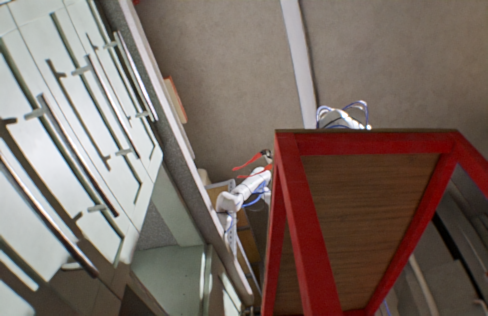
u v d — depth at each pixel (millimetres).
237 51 2118
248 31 2036
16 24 335
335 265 964
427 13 1920
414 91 2287
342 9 1939
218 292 977
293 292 1056
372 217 833
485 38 1989
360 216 829
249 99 2336
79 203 421
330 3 1918
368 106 2371
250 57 2144
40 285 307
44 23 404
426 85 2254
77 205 415
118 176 549
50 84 394
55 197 364
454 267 2256
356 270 988
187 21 1988
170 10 1941
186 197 894
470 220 3228
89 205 444
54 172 382
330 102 2353
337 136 655
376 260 959
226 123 2455
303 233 441
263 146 2586
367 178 748
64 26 444
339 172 735
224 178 2782
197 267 922
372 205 805
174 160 817
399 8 1914
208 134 2512
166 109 745
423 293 2148
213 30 2029
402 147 649
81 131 451
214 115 2412
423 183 764
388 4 1903
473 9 1866
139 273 956
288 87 2280
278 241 824
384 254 941
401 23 1976
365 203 800
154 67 1808
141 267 975
